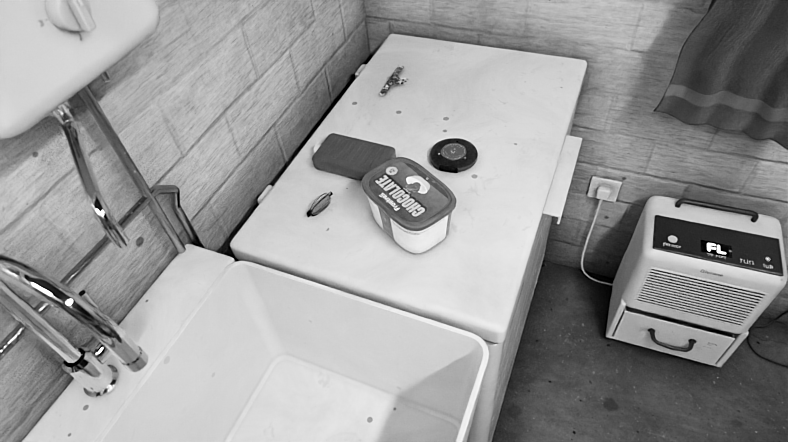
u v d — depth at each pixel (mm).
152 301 913
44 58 468
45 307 709
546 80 1257
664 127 1367
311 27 1236
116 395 801
